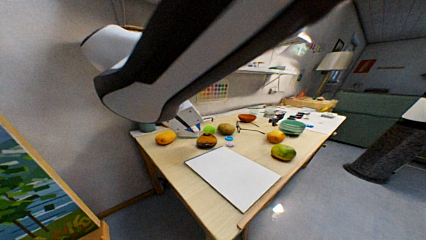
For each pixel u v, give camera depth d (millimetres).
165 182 396
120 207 888
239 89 1074
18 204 163
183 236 754
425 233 791
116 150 690
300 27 63
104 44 169
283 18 58
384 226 825
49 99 455
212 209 278
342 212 908
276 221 843
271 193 309
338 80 3183
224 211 275
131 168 803
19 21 352
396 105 1428
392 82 3324
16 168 153
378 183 1168
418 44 2891
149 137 605
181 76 96
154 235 757
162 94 117
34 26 369
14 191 158
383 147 1079
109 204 835
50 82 437
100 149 639
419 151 966
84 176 655
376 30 2503
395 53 3139
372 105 1555
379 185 1149
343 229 804
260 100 1382
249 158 459
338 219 862
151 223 818
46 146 511
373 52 3364
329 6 53
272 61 1167
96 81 127
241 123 816
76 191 667
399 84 3260
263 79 1220
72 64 448
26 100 425
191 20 63
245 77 1046
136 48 84
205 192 319
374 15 1932
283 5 55
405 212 916
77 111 516
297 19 58
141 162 828
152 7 502
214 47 74
